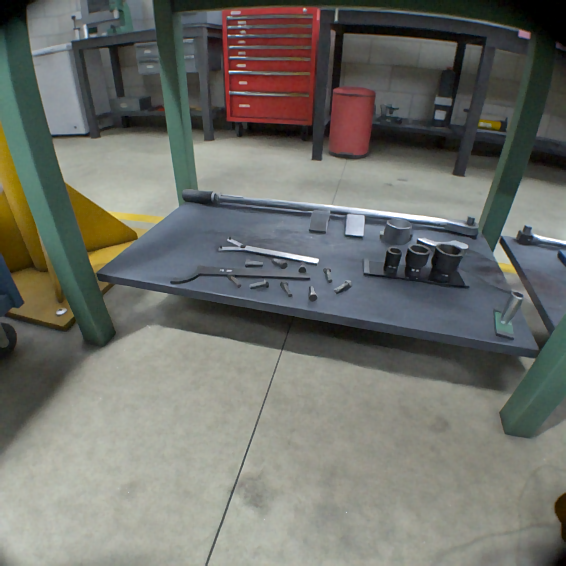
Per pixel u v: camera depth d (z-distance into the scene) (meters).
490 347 0.610
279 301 0.696
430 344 0.872
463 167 2.054
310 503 0.561
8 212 1.009
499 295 0.719
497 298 0.710
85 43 2.497
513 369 0.798
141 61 2.527
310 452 0.637
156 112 2.941
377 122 2.426
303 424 0.686
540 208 1.705
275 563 0.485
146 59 2.486
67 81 2.773
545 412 0.590
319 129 2.165
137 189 1.817
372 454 0.633
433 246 0.865
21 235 1.067
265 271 0.777
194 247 0.880
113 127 3.480
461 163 2.044
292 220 1.020
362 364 0.817
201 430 0.673
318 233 0.951
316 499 0.566
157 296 1.032
